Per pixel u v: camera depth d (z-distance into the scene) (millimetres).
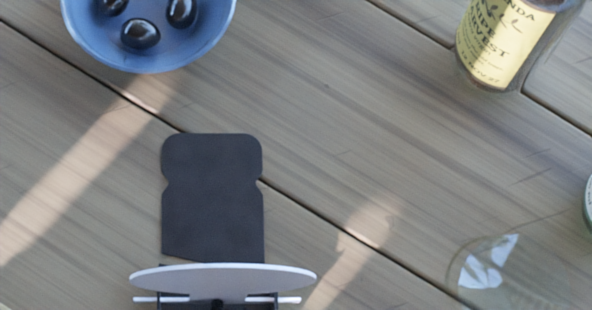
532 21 554
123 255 599
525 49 581
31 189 605
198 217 608
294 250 609
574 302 615
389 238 616
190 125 625
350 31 652
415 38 655
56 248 596
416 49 653
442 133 638
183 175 614
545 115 648
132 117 623
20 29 633
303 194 619
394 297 607
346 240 614
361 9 657
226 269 479
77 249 597
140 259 599
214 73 636
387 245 615
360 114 637
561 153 642
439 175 630
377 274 610
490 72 615
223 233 606
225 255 603
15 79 623
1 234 596
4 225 597
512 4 551
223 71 637
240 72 638
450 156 635
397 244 616
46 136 615
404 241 617
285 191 619
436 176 630
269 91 636
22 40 631
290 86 638
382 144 633
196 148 620
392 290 608
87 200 606
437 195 627
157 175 614
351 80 643
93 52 604
